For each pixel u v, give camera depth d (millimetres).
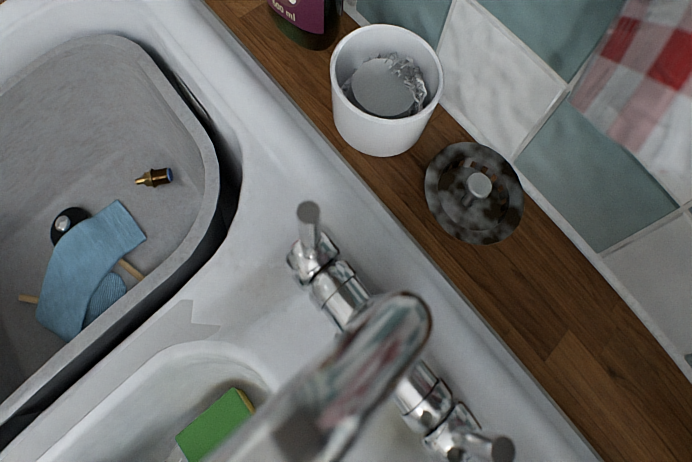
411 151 321
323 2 295
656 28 111
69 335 399
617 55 136
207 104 335
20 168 402
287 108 313
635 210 245
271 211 288
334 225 287
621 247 274
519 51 251
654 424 260
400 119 271
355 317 200
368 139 293
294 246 224
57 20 361
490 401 248
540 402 252
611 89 135
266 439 88
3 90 339
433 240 296
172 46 335
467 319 265
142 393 266
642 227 248
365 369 105
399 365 115
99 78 401
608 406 263
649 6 117
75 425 239
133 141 493
